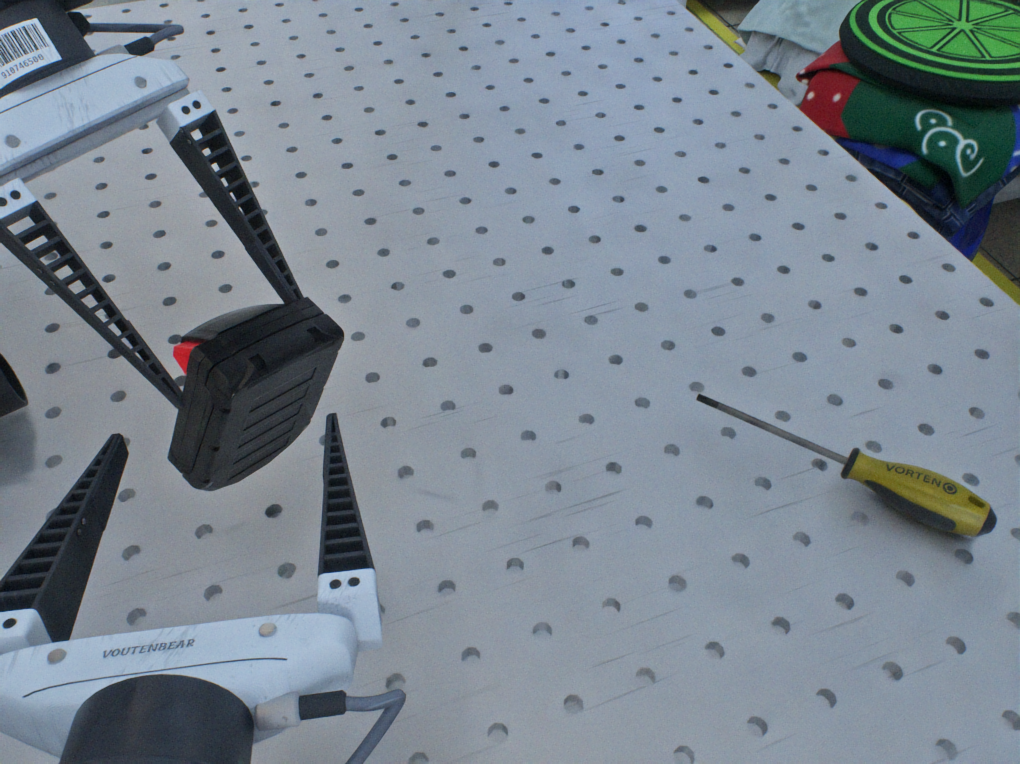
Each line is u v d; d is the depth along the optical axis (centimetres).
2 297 75.2
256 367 40.4
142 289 76.0
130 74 40.6
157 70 41.5
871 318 74.0
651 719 50.7
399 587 56.4
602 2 115.3
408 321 73.7
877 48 146.8
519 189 86.4
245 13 112.5
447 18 111.9
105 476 36.5
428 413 66.5
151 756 21.8
